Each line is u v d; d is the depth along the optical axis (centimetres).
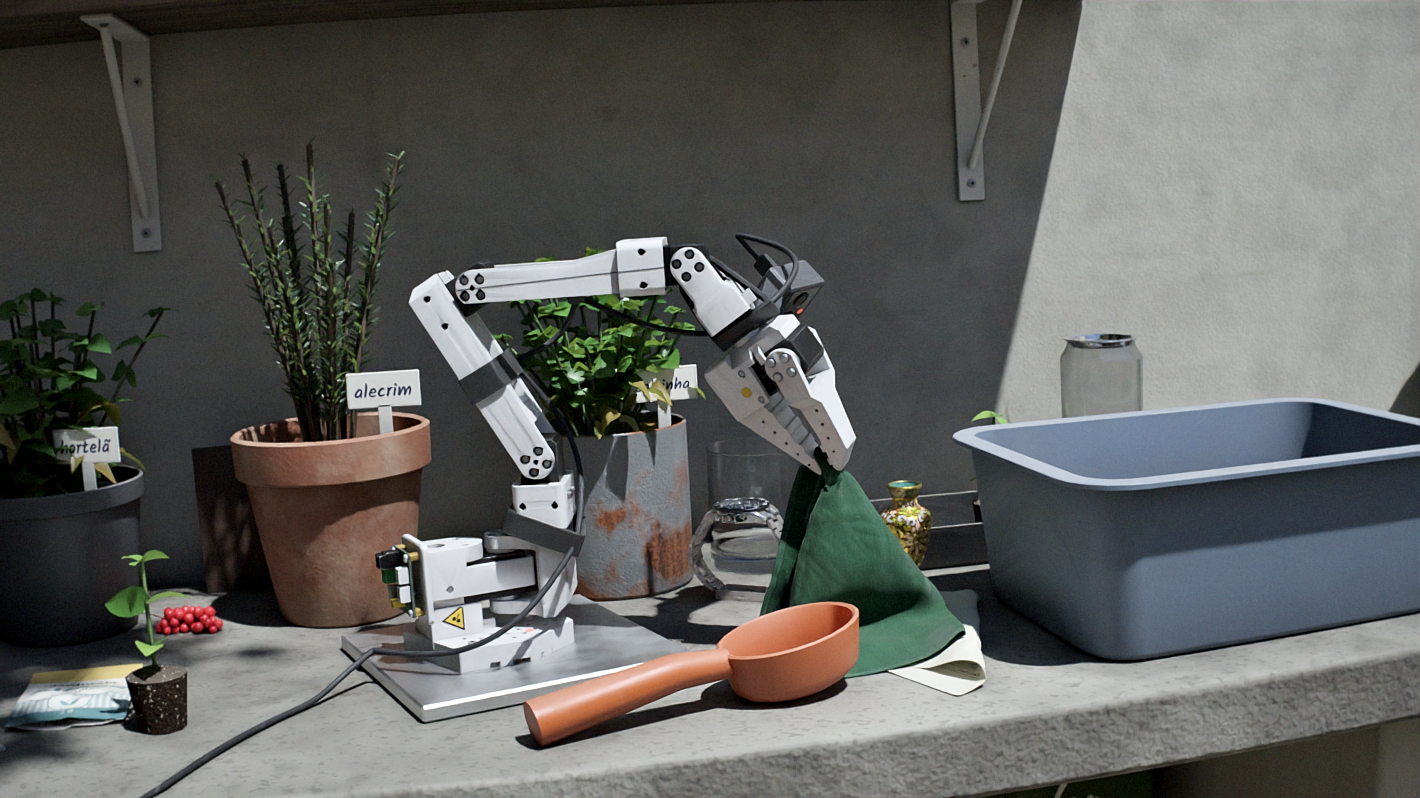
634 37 129.0
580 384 120.9
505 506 131.8
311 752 85.3
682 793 83.1
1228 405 115.9
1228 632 94.6
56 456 108.5
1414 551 96.9
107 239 122.7
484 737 87.2
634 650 99.2
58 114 120.6
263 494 109.4
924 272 136.4
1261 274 142.9
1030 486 99.5
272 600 119.8
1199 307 142.0
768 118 132.0
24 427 107.3
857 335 135.9
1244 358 143.5
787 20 131.3
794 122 132.5
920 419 138.0
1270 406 116.7
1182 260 141.0
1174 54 138.5
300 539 109.1
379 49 125.1
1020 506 101.8
